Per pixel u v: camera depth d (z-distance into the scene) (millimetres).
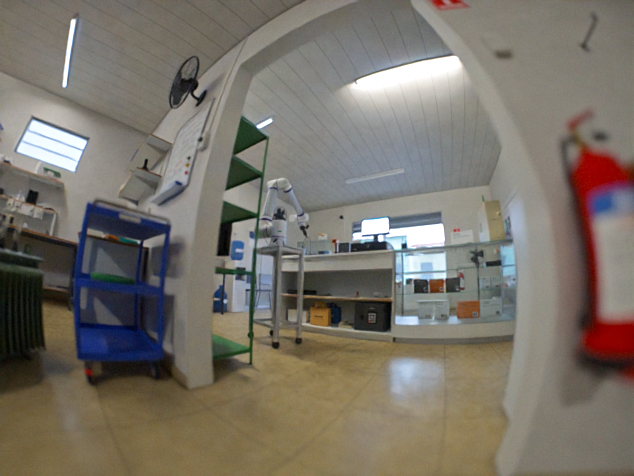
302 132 3044
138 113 2244
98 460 174
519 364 481
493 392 640
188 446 415
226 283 3867
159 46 1329
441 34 576
